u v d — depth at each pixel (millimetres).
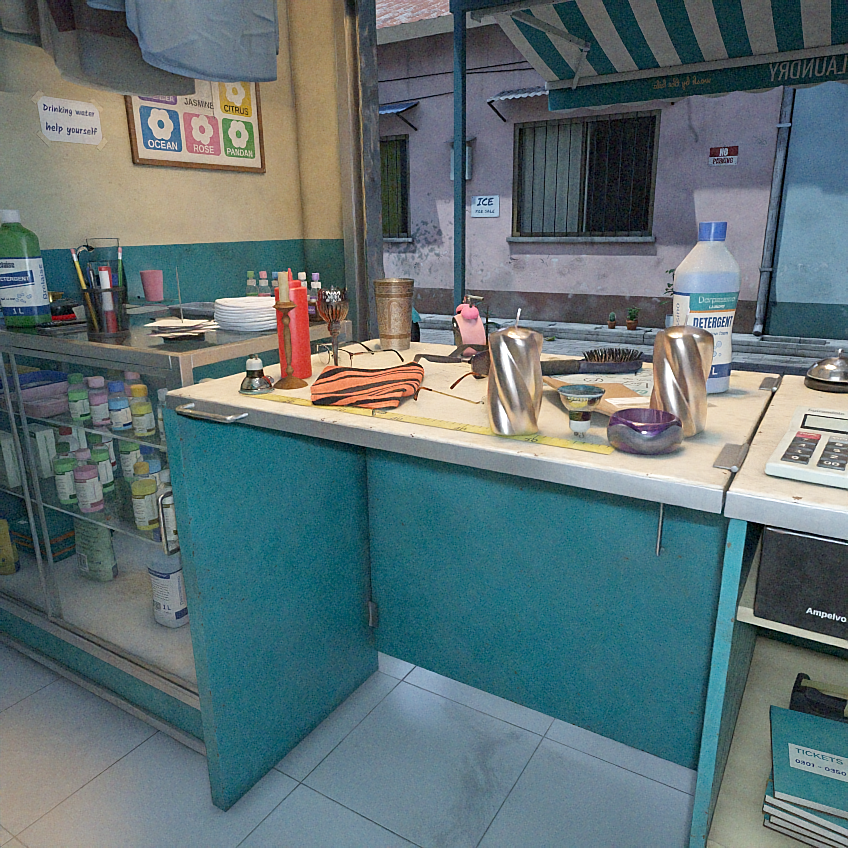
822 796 824
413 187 7896
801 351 5843
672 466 746
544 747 1561
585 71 5022
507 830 1349
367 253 3050
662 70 4834
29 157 2123
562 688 1492
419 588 1641
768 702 1083
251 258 2962
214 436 1235
